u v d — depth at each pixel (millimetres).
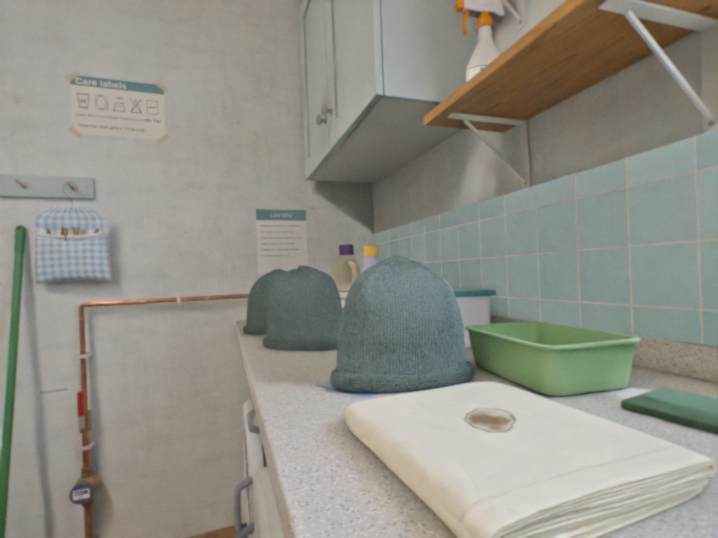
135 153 1474
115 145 1453
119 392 1447
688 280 580
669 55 601
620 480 259
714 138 545
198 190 1543
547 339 696
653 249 625
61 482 1387
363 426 377
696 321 573
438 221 1236
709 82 550
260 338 1093
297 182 1670
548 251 824
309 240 1684
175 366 1508
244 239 1597
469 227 1082
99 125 1435
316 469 344
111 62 1453
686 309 584
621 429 337
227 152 1580
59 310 1391
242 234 1594
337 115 1182
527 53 602
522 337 718
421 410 397
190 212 1532
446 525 263
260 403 530
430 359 565
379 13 875
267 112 1633
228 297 1527
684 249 584
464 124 882
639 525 257
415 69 901
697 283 570
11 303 1293
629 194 658
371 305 556
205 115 1555
